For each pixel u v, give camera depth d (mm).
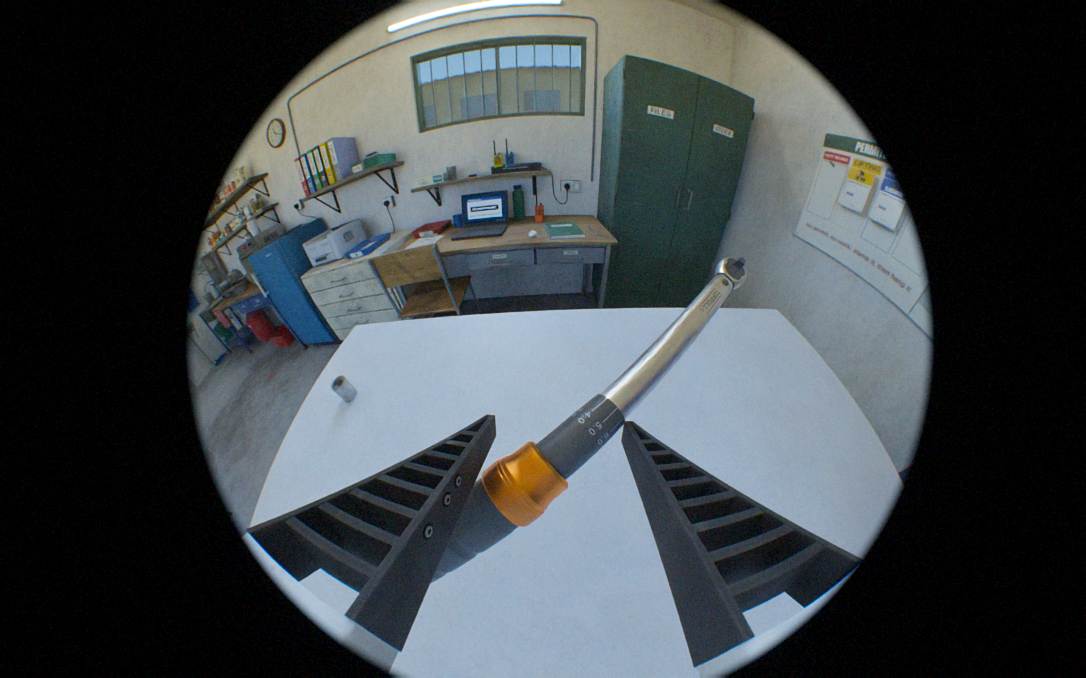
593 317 491
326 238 1052
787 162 718
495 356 406
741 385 346
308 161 766
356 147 964
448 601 135
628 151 976
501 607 139
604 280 1337
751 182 1039
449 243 1185
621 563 176
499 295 2094
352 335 452
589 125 1159
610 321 481
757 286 1205
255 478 602
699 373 372
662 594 143
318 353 1525
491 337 444
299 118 612
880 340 424
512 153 1266
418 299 1291
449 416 313
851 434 225
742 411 307
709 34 558
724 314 510
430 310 1194
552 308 1954
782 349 412
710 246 1393
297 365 1396
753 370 370
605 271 1295
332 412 293
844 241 538
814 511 161
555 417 318
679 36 624
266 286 983
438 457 59
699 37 596
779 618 78
